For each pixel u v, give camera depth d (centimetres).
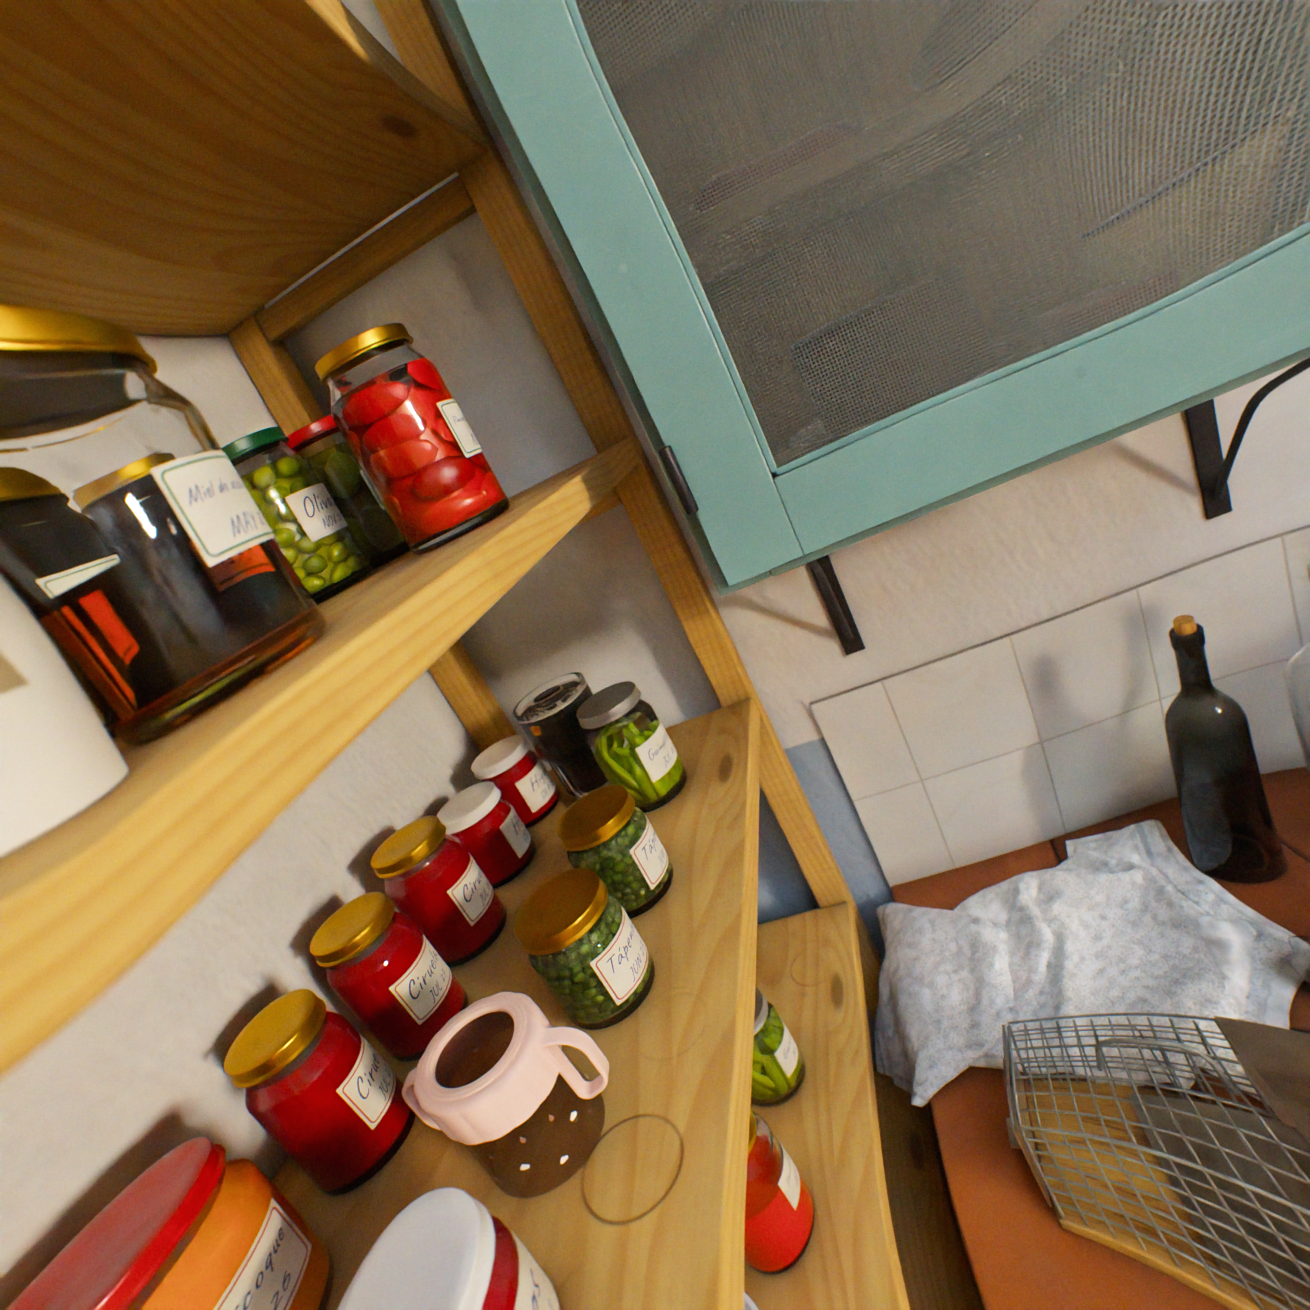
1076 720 82.7
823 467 44.6
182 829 16.0
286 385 75.3
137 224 48.8
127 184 45.4
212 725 21.7
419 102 50.0
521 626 89.1
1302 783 79.2
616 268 41.7
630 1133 39.0
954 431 42.6
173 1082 45.2
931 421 42.6
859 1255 55.5
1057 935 75.0
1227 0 35.1
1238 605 74.5
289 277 68.3
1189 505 71.9
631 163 39.2
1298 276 37.3
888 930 88.2
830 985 81.4
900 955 82.8
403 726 80.1
